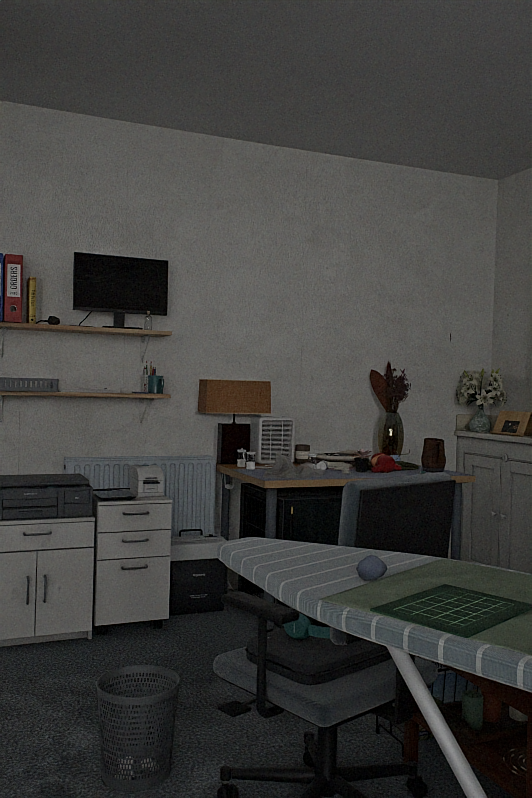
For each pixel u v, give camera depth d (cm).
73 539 335.3
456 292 484.0
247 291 429.7
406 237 468.6
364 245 457.5
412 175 468.8
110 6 280.1
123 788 216.4
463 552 479.4
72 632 341.2
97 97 368.6
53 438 391.5
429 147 430.3
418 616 90.3
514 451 436.8
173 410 415.3
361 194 455.6
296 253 440.5
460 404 487.9
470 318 488.8
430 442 399.4
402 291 468.7
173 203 411.8
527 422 438.7
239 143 425.1
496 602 97.4
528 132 402.7
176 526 400.7
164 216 410.1
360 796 196.5
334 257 450.1
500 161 453.7
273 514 353.2
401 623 88.6
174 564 376.5
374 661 201.1
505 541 443.0
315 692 183.1
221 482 411.3
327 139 420.5
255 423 423.0
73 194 391.6
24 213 382.7
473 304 489.3
